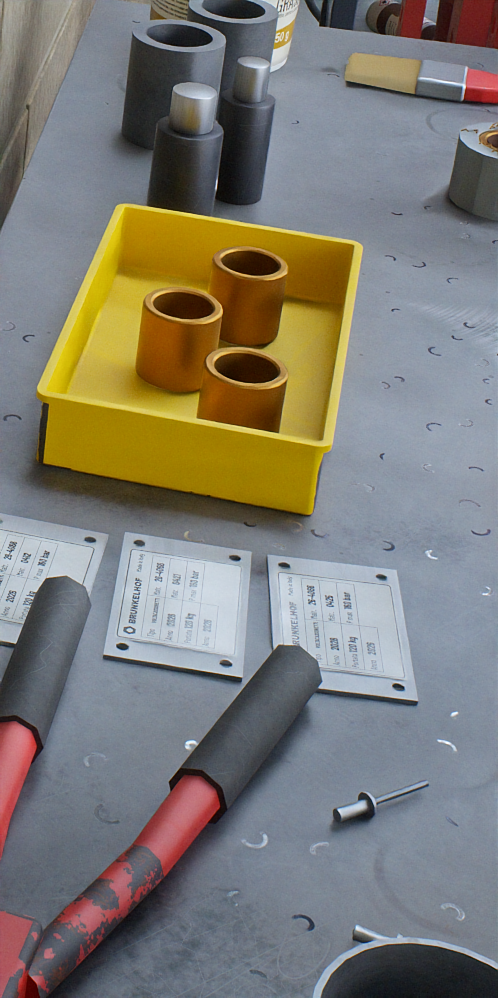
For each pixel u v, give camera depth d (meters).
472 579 0.907
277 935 0.705
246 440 0.932
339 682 0.829
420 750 0.799
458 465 0.994
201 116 1.174
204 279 1.148
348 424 1.021
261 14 1.383
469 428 1.027
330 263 1.128
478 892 0.732
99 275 1.080
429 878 0.736
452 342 1.110
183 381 1.025
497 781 0.786
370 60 1.474
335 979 0.635
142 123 1.317
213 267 1.076
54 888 0.715
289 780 0.776
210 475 0.944
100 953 0.690
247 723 0.770
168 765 0.778
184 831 0.722
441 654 0.855
